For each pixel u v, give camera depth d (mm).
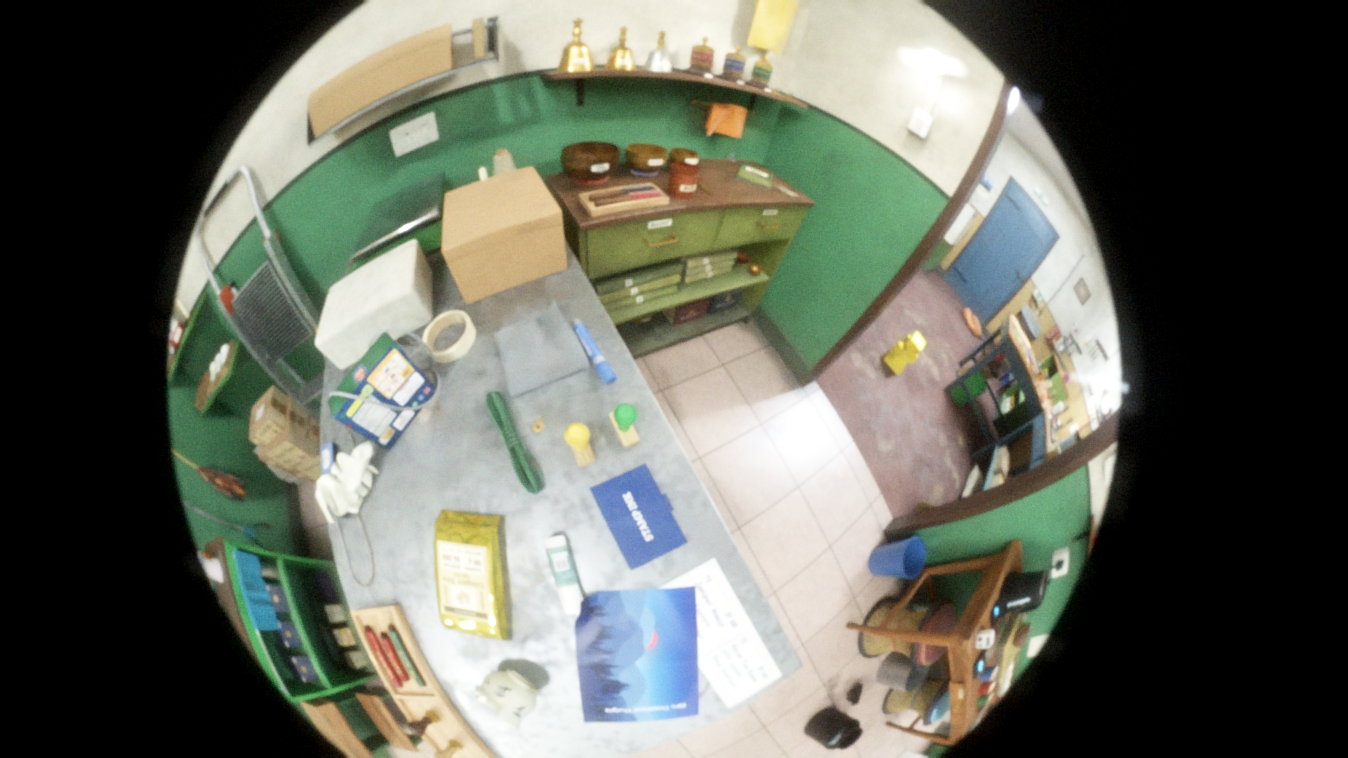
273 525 522
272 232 267
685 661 263
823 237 985
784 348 1478
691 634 281
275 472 651
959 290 2384
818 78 549
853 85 462
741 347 1519
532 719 196
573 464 376
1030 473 364
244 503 355
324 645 402
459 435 374
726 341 1527
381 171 455
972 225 1759
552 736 184
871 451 1307
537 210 420
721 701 232
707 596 308
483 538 288
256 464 538
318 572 635
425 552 291
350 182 407
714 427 1303
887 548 951
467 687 204
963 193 375
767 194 842
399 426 349
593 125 685
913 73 235
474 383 413
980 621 253
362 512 293
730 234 910
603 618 287
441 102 398
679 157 774
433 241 512
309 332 549
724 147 923
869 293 901
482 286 466
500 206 426
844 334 1085
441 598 243
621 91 604
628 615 292
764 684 242
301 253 428
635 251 812
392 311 381
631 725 208
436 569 259
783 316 1397
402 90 244
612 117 681
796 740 544
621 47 408
